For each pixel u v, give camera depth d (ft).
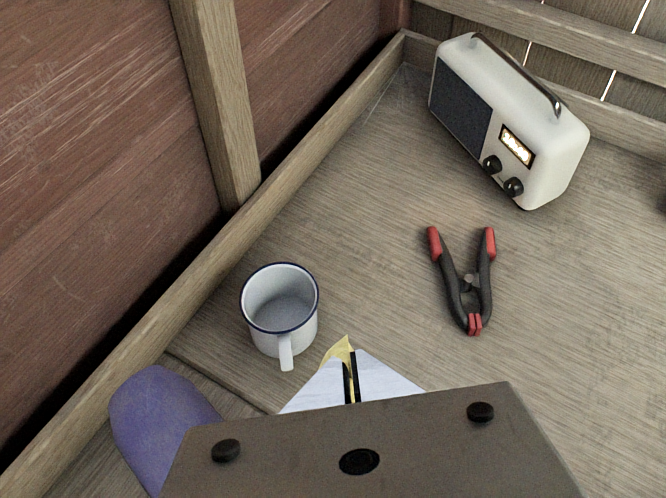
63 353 1.974
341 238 2.607
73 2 1.464
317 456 0.388
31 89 1.454
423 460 0.373
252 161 2.369
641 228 2.743
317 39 2.754
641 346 2.340
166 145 2.033
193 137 2.160
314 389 0.600
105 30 1.591
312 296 2.264
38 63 1.443
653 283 2.543
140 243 2.123
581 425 2.119
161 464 1.202
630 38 2.819
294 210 2.697
